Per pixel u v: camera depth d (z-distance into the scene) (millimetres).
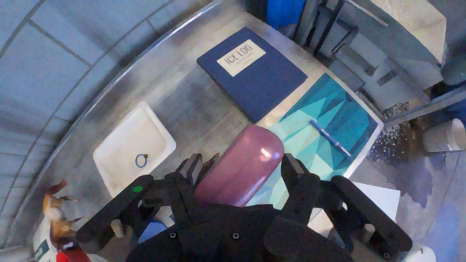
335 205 78
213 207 71
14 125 235
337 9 542
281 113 387
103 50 338
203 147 388
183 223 50
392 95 772
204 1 441
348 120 358
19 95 217
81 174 411
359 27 351
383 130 1110
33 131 295
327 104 377
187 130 405
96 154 372
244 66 412
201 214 58
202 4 446
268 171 114
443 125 776
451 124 685
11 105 209
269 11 525
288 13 622
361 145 336
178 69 460
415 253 150
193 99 426
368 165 1061
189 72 451
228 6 425
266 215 63
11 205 310
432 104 495
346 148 341
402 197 919
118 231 52
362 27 340
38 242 282
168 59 438
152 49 373
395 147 1050
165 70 466
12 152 257
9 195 290
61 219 279
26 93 231
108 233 50
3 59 150
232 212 66
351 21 706
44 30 193
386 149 1063
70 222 298
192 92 432
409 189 921
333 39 913
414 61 520
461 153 840
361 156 330
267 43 426
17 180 305
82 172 412
